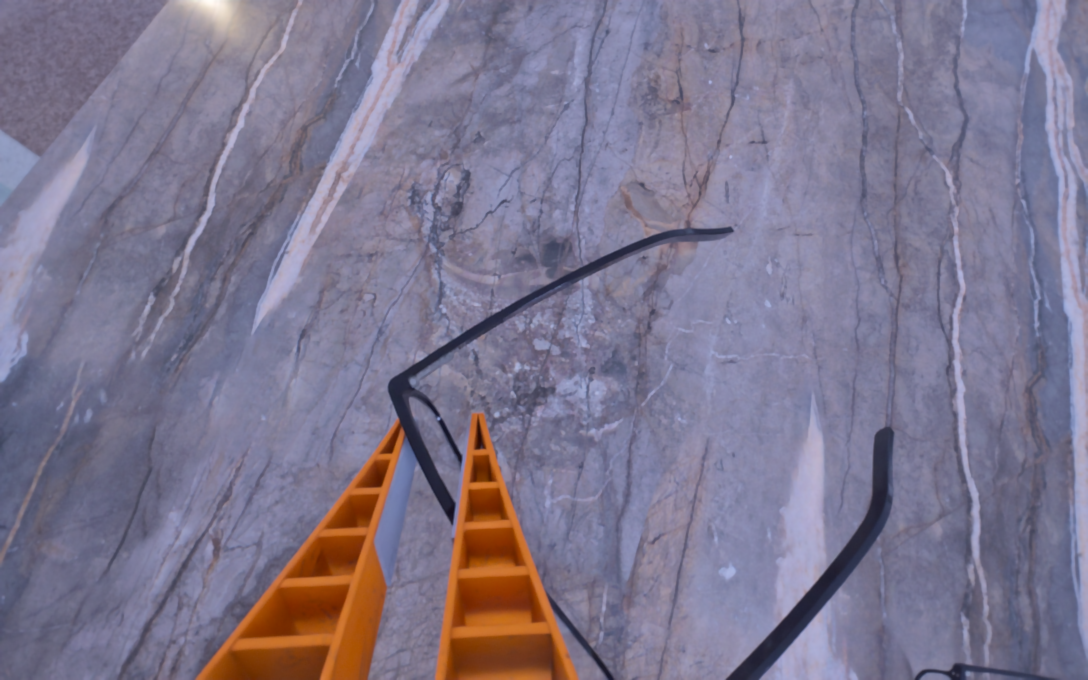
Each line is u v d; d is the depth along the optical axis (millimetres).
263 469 279
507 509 138
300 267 315
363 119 349
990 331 322
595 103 362
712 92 369
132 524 268
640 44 380
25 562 260
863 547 169
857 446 297
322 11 376
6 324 296
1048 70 390
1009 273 335
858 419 302
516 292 316
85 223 317
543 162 345
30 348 293
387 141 345
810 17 395
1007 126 372
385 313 308
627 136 355
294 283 312
